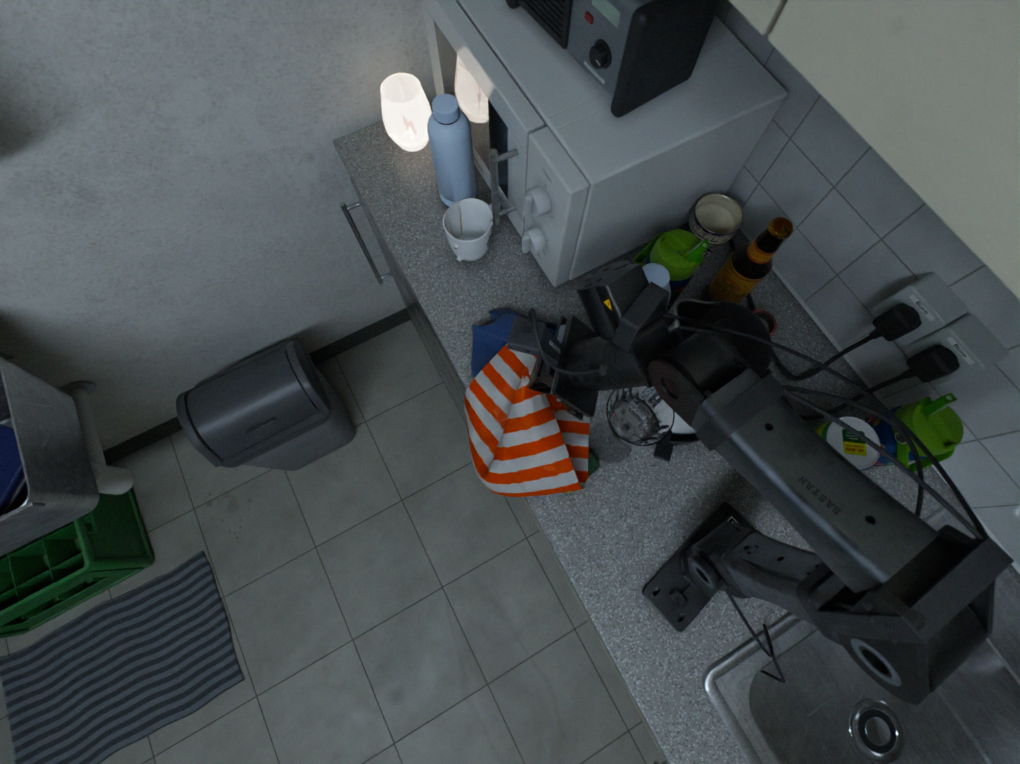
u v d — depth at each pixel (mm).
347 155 987
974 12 240
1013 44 233
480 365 825
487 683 1483
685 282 740
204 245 1100
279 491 1655
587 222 730
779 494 384
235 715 1448
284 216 1142
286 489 1658
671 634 717
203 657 1489
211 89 833
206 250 1114
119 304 1122
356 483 1667
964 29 246
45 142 778
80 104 759
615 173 653
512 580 1577
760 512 774
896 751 817
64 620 1522
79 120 776
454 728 1445
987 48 242
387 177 971
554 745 1435
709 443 435
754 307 882
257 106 896
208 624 1518
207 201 1010
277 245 1208
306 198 1130
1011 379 634
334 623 1530
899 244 683
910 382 768
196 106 844
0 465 982
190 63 785
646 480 788
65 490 930
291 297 1404
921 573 345
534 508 771
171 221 1008
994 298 608
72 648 1492
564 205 675
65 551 1532
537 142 667
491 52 719
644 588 728
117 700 1451
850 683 849
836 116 679
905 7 264
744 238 937
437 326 869
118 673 1473
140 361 1318
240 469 1677
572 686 1484
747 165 858
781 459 389
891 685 376
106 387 1339
